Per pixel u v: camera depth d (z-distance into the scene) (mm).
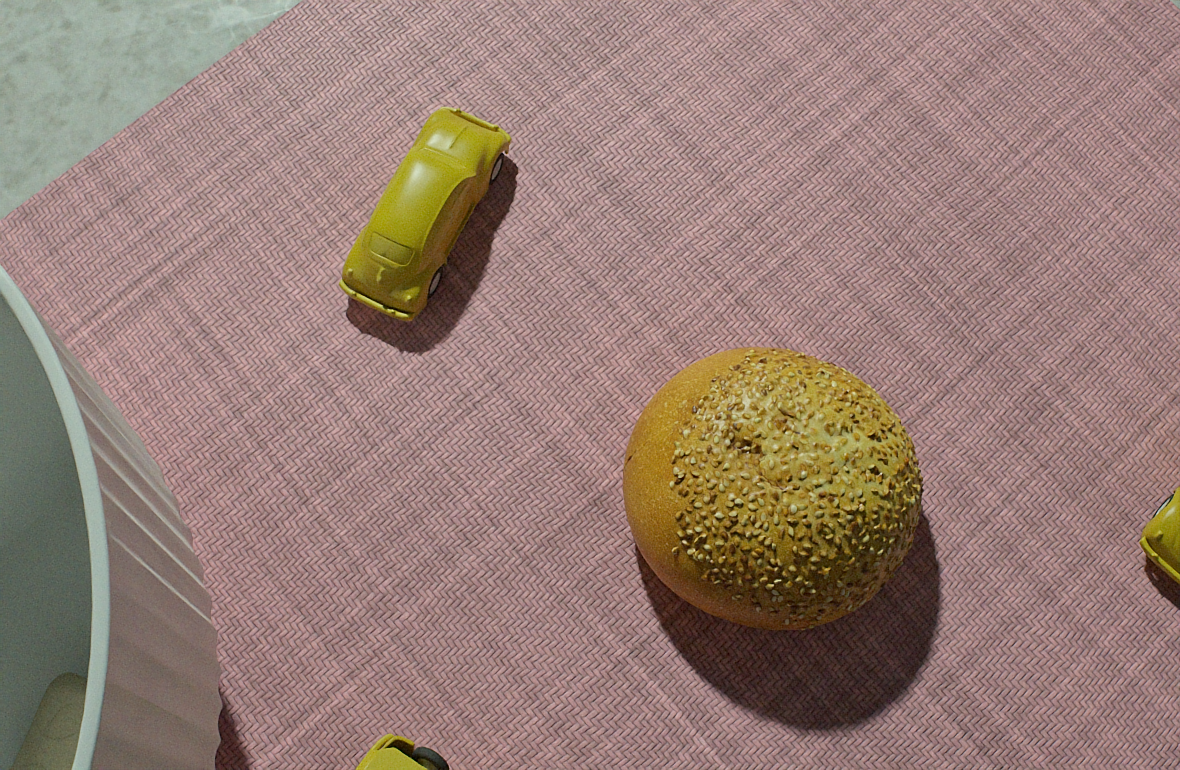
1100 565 396
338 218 426
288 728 380
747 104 440
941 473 404
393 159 432
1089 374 414
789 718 382
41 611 345
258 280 420
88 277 419
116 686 255
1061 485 404
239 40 446
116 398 408
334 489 400
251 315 416
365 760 359
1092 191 433
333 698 382
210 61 444
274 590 391
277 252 422
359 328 415
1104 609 393
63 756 313
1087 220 430
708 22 449
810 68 444
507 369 412
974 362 415
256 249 423
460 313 417
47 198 427
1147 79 446
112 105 438
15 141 434
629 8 450
